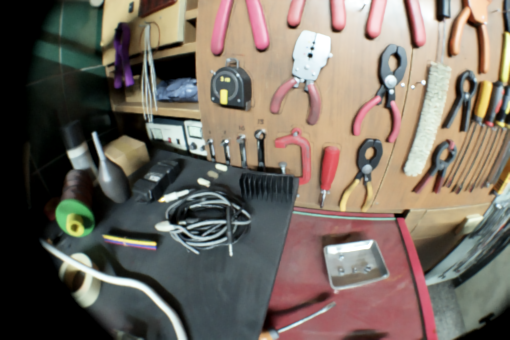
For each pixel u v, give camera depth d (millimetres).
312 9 228
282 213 239
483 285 294
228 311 98
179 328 61
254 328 85
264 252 174
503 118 195
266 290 127
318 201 371
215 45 258
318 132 308
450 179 283
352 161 319
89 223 108
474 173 278
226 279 132
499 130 224
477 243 348
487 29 159
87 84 303
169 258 136
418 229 366
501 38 151
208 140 346
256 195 256
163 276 111
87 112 321
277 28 249
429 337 77
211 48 262
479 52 185
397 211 381
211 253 160
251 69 283
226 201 214
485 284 285
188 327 68
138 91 442
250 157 353
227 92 265
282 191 253
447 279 540
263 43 248
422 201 331
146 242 135
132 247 127
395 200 340
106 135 419
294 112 301
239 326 85
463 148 264
